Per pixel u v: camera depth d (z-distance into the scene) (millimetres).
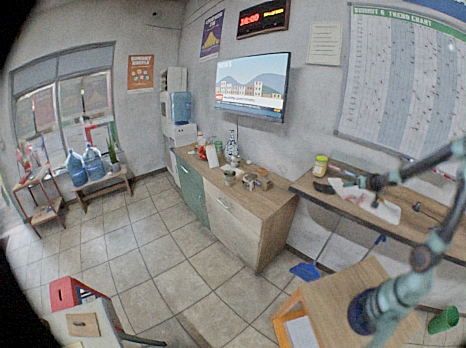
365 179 473
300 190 682
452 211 132
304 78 870
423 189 541
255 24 915
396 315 113
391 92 559
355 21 532
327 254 1078
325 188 700
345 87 713
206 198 1226
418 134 513
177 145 1699
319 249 1123
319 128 904
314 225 1104
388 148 642
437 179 473
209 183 1103
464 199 108
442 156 181
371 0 415
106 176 1377
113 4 687
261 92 952
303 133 985
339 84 745
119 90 1434
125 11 906
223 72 1136
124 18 963
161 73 1750
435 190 486
